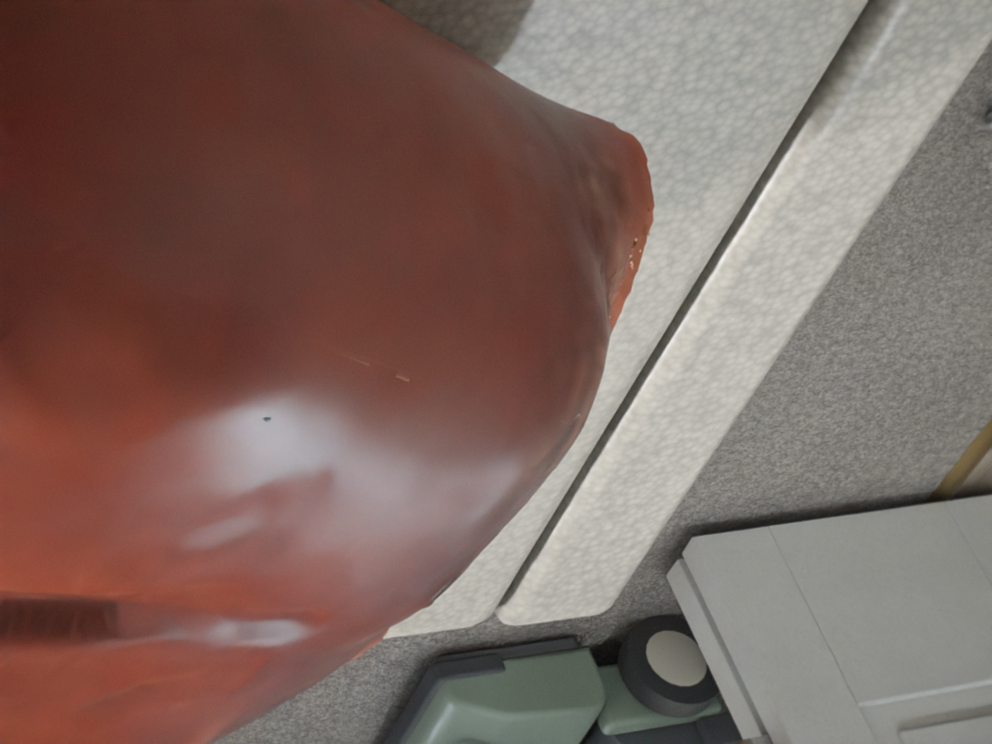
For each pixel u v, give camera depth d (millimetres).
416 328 224
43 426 212
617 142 259
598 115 285
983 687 2426
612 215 252
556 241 241
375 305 220
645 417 342
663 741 2539
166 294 210
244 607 240
